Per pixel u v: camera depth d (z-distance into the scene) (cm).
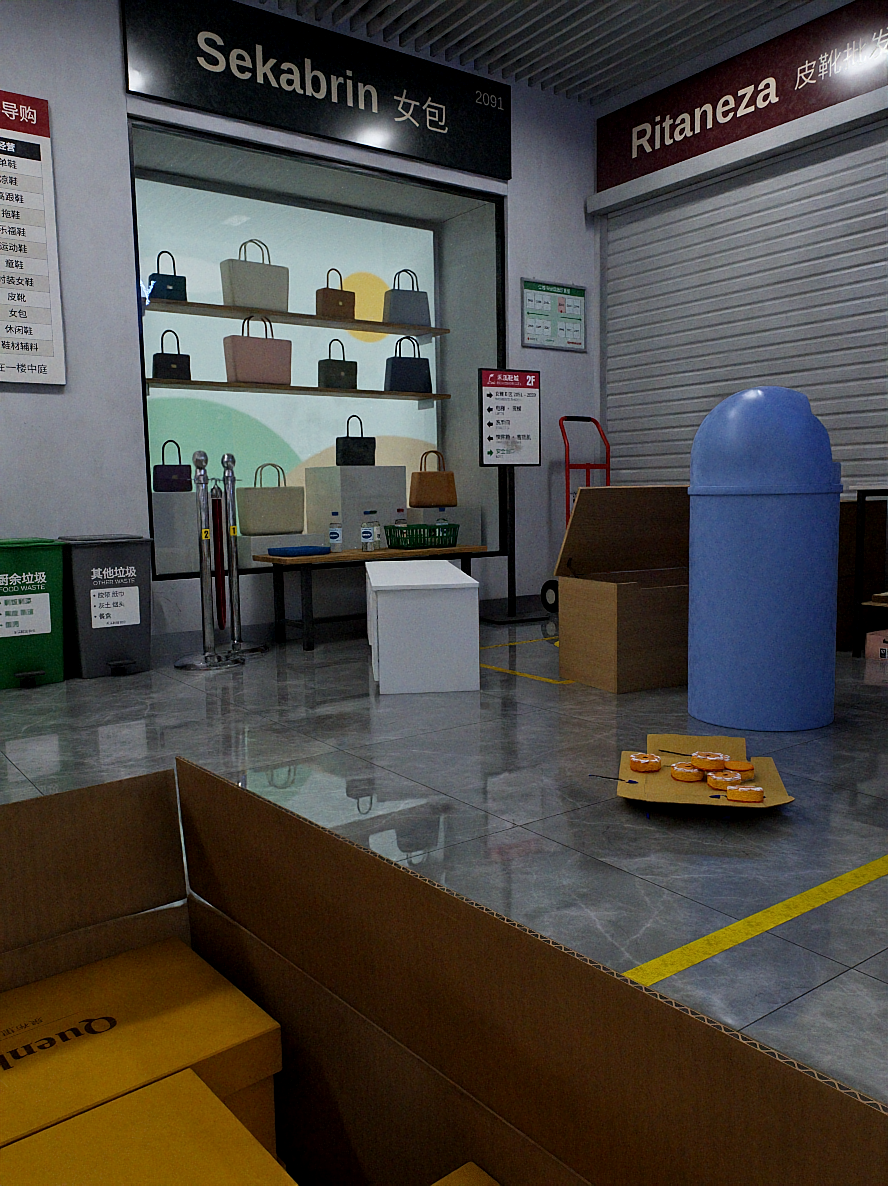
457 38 489.8
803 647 286.3
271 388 518.5
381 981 55.3
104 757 274.0
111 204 418.6
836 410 466.4
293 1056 65.1
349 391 547.3
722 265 513.8
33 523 409.9
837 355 463.7
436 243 604.3
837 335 463.4
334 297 543.0
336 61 472.6
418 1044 53.2
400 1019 54.3
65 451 415.3
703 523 296.1
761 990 141.6
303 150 470.3
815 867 186.4
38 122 395.9
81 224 411.9
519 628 510.5
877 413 449.9
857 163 448.0
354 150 486.9
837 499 289.6
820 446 281.5
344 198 547.5
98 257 417.1
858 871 184.0
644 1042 39.4
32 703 347.4
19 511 406.2
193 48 430.4
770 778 242.0
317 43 465.8
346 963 58.3
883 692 339.7
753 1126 35.6
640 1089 40.0
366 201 553.9
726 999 139.3
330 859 57.9
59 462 414.2
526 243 558.2
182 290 492.3
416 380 579.3
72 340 413.4
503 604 569.4
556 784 241.2
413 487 577.2
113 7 412.7
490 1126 48.8
